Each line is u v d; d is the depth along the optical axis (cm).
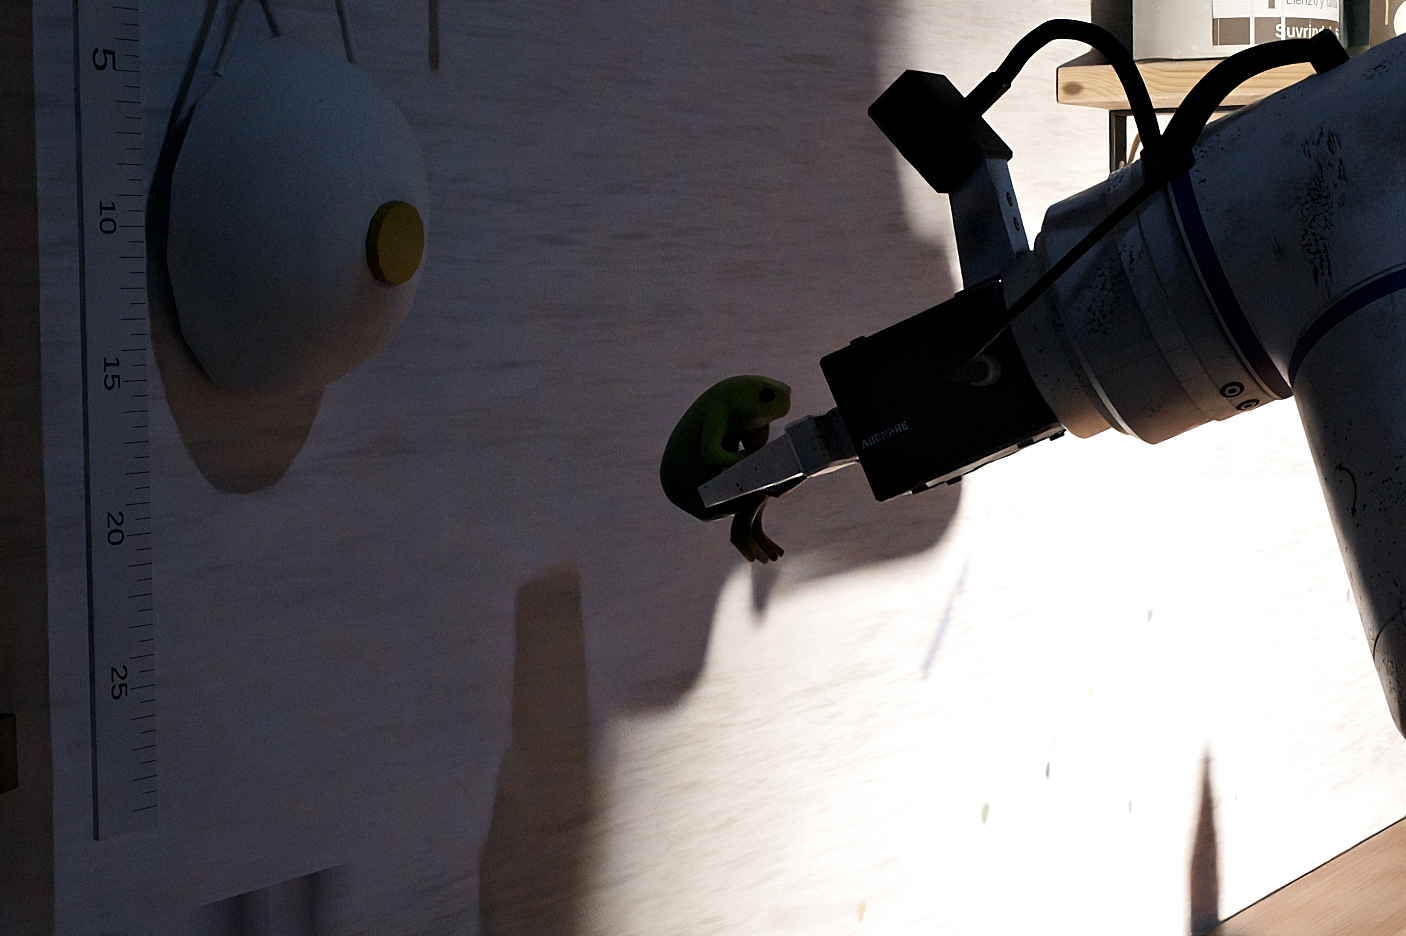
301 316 100.4
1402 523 96.4
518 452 120.4
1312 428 101.6
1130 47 178.1
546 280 122.0
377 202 101.4
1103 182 109.2
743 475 113.2
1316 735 211.8
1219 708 194.0
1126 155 176.7
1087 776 174.3
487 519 118.6
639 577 129.0
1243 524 197.4
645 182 128.8
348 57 106.7
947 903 157.5
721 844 135.9
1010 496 163.8
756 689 138.5
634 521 128.5
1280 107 105.2
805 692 142.8
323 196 99.9
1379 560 97.1
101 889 98.8
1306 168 103.1
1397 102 102.2
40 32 95.5
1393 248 100.2
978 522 160.1
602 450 126.1
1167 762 185.8
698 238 133.0
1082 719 173.5
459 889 117.3
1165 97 165.2
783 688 140.8
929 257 154.1
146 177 100.1
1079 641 172.8
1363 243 100.8
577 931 125.1
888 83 149.5
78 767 97.7
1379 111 102.4
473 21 117.0
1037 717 167.6
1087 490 173.5
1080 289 106.4
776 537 140.0
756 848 138.8
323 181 99.9
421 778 114.9
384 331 104.2
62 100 96.4
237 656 104.9
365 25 110.8
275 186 99.3
